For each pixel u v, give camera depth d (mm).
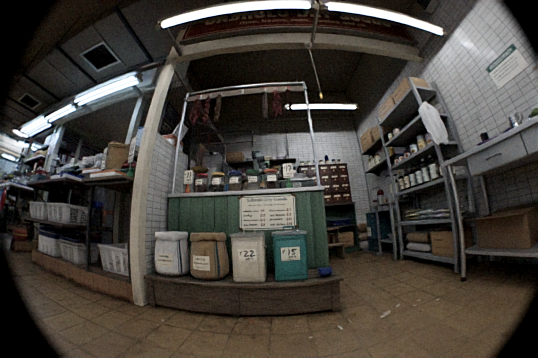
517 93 555
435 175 1268
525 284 360
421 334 463
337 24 1445
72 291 699
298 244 1015
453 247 1005
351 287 1203
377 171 2765
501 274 574
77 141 2367
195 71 2957
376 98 2583
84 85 1804
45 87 1451
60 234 1046
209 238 1022
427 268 1182
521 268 493
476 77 865
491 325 300
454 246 959
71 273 849
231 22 1470
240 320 833
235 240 1023
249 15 1502
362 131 3253
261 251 1009
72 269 860
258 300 897
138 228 976
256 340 641
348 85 3592
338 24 1446
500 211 721
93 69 1617
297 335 671
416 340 440
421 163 1721
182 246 1073
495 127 795
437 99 1372
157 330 616
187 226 1304
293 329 728
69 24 1198
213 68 2963
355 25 1453
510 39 465
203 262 972
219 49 1401
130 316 674
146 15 1232
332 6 971
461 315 457
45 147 1762
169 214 1328
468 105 1018
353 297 1018
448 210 1107
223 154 3308
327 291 904
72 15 1108
